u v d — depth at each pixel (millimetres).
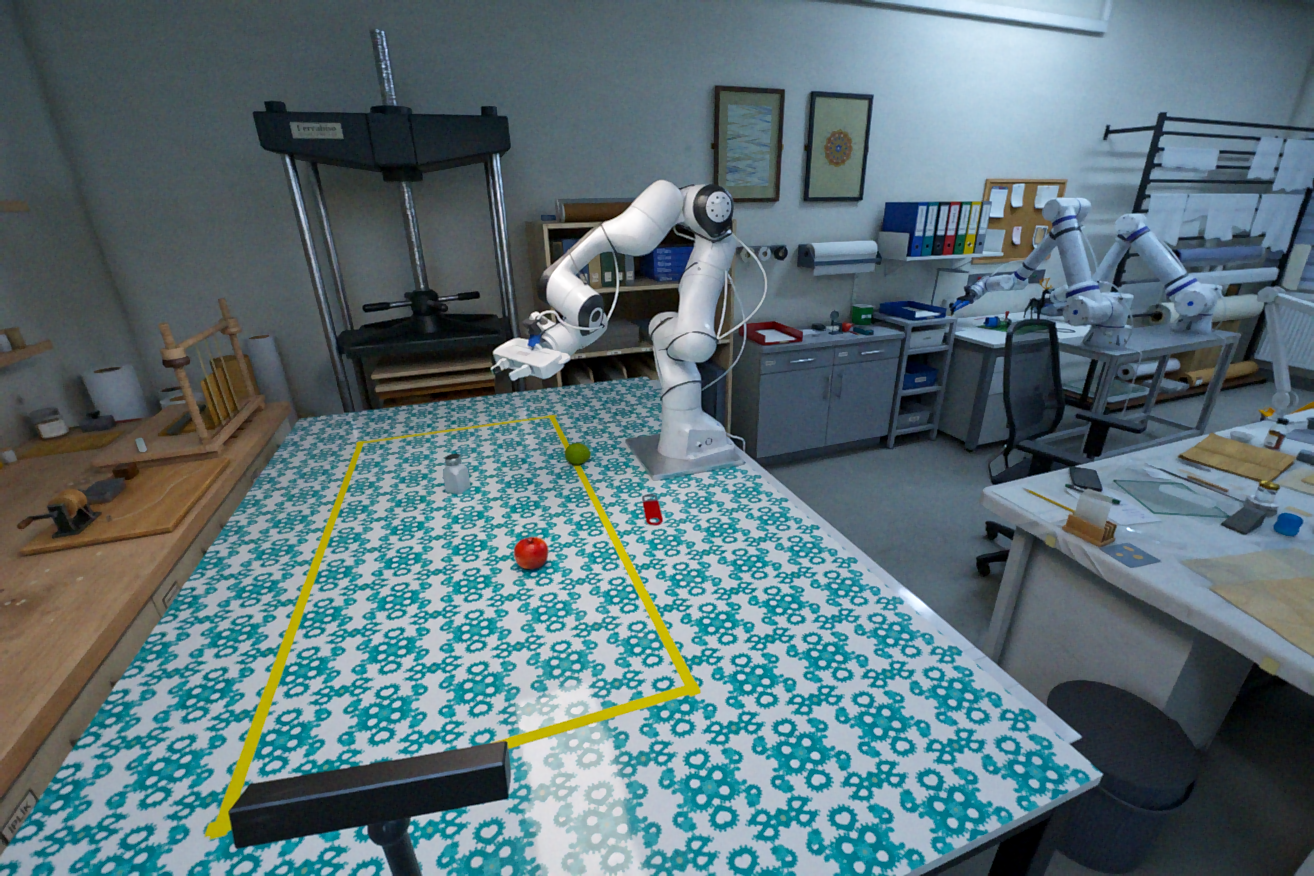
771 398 3300
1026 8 3387
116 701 830
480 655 913
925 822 654
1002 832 656
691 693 836
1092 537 1412
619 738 767
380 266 2711
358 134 1986
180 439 1660
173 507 1330
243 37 2240
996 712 793
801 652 909
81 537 1210
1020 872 779
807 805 677
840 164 3330
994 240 3671
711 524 1273
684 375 1502
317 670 886
